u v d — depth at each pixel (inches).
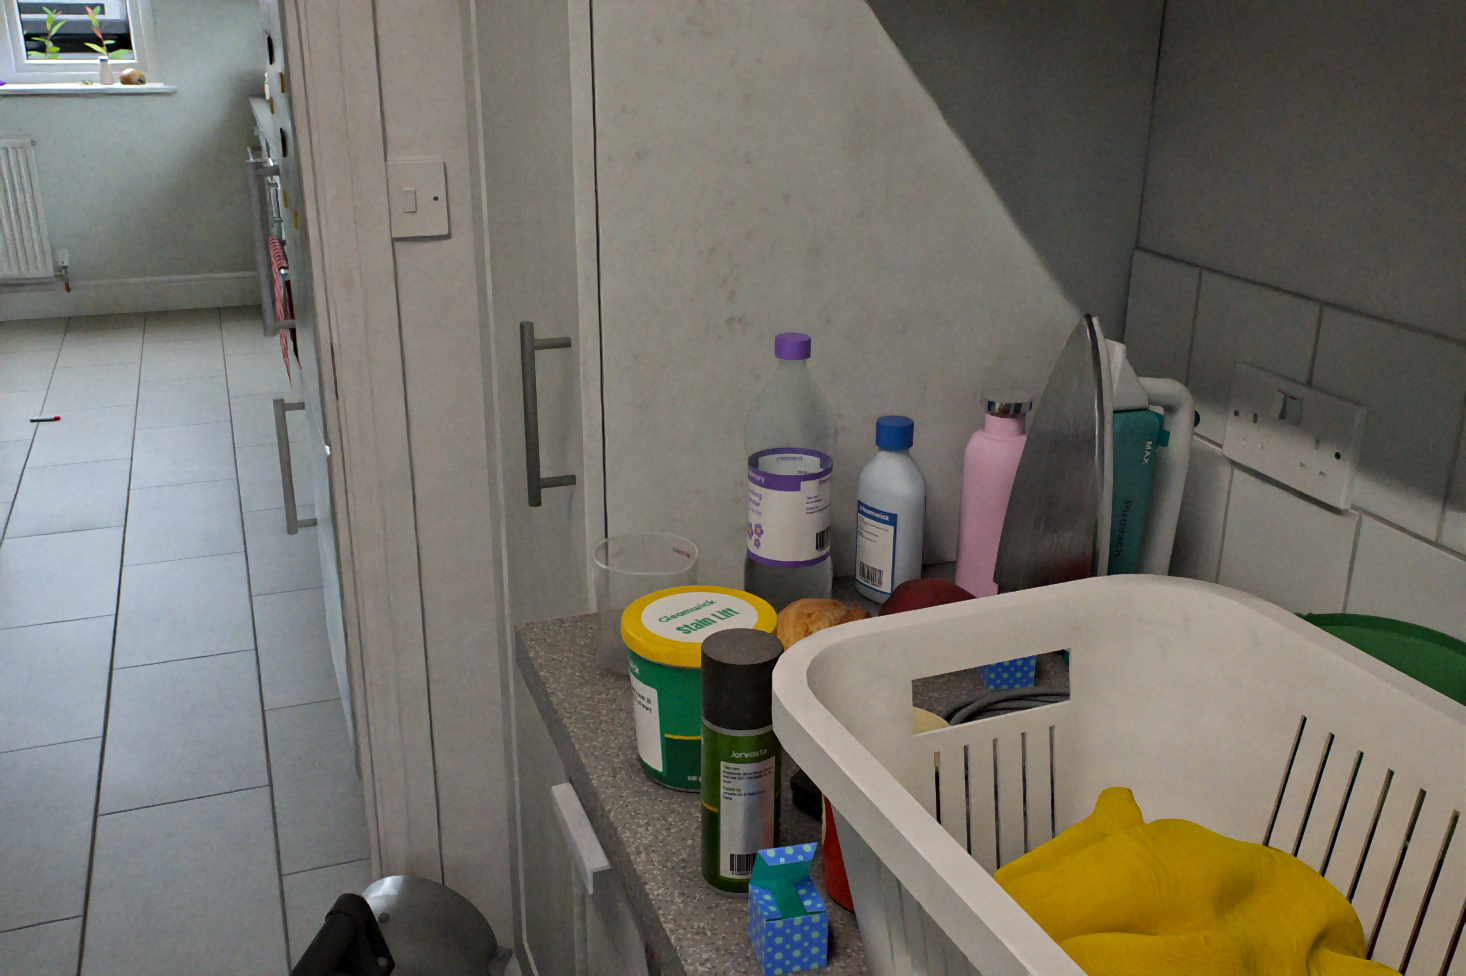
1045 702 44.01
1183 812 34.05
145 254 243.74
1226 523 49.96
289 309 155.62
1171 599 33.79
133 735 111.81
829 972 32.60
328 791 104.27
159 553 146.07
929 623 31.88
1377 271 42.70
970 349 52.47
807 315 49.72
